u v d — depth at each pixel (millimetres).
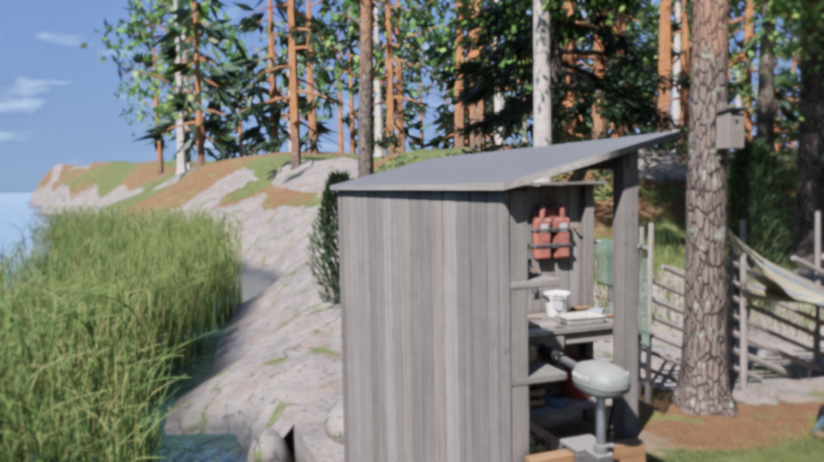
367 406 3543
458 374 2453
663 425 5191
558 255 5130
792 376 6430
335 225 8189
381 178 3517
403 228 2927
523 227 2114
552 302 4994
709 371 5444
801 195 9643
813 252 9543
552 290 5215
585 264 5235
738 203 8020
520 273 2119
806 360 6985
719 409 5403
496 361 2167
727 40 5389
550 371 2212
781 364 6813
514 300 2117
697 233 5432
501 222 2099
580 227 5273
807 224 9589
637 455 2243
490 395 2216
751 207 7858
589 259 5235
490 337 2199
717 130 5295
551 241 5152
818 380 6295
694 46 5454
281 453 5218
